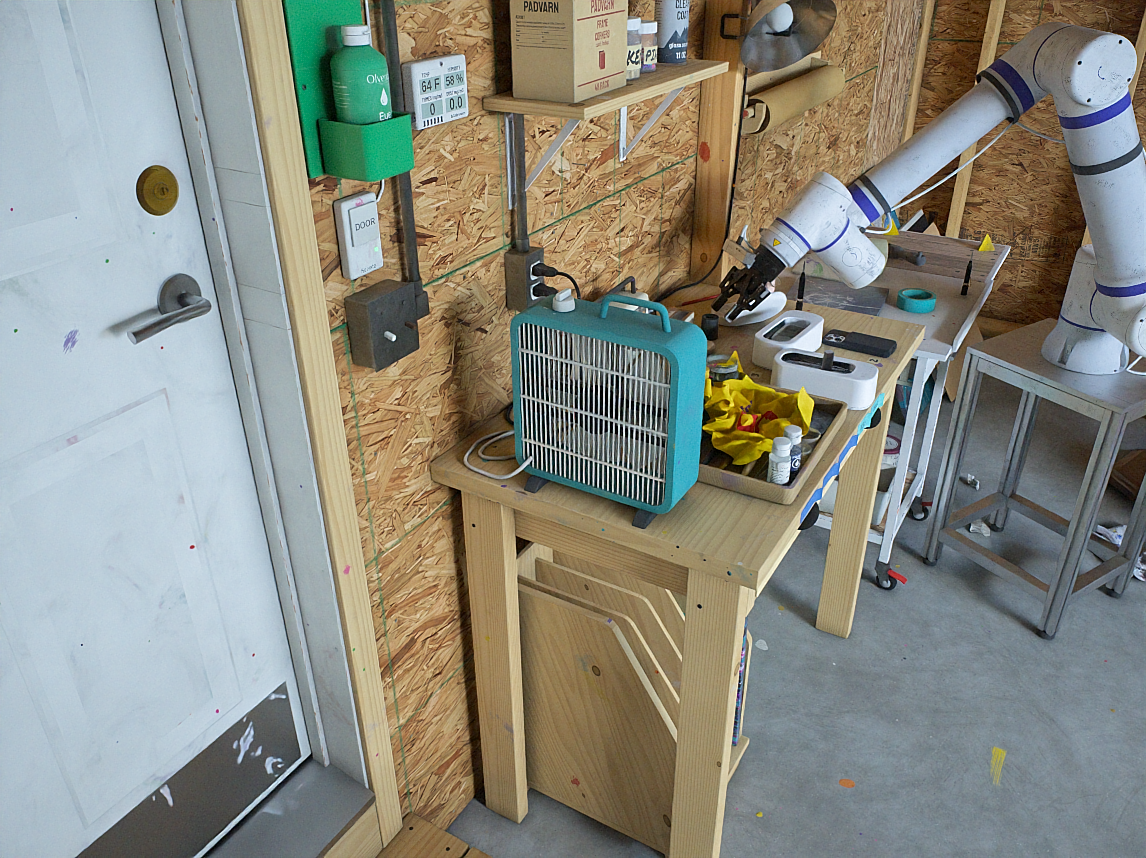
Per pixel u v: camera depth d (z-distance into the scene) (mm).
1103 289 2095
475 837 1991
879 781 2110
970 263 2561
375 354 1336
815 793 2083
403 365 1477
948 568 2788
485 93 1485
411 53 1317
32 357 1068
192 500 1320
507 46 1503
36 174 1017
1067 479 3215
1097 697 2329
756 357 1919
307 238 1210
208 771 1486
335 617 1485
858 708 2303
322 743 1674
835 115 3165
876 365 1931
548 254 1774
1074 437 3469
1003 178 4100
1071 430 3515
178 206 1184
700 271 2381
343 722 1619
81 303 1103
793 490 1467
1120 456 3347
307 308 1241
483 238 1578
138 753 1348
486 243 1589
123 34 1066
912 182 2072
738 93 2153
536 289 1658
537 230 1728
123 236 1125
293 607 1516
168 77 1128
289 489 1397
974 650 2480
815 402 1741
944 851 1953
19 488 1093
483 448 1637
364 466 1455
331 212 1260
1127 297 2059
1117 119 1862
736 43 2089
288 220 1175
